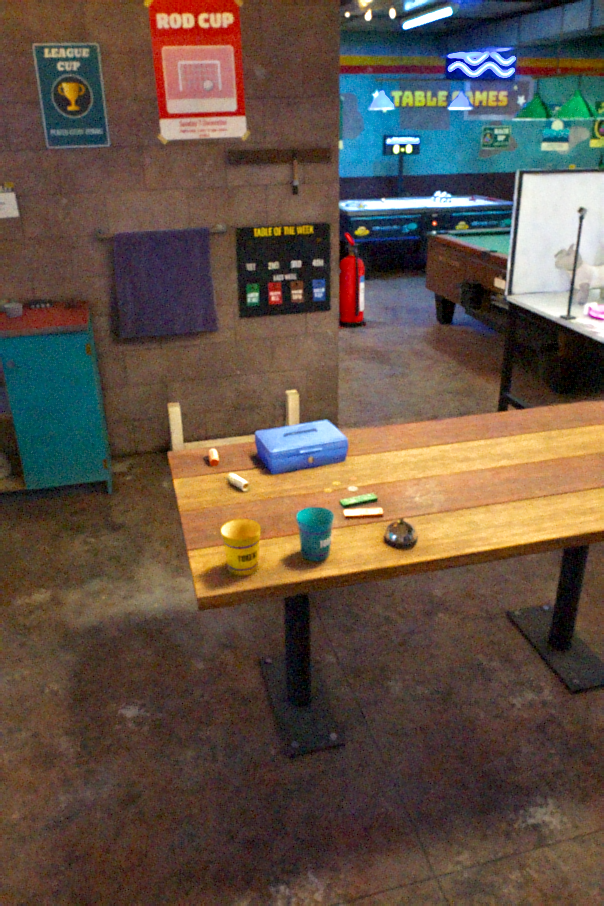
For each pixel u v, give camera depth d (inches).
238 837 73.32
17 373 127.54
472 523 72.28
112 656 98.96
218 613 107.39
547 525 71.65
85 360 129.70
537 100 215.39
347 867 70.10
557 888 67.58
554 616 96.67
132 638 102.41
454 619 105.13
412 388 195.63
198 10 127.80
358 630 103.27
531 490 78.45
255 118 137.74
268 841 72.85
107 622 105.79
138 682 94.26
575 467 83.40
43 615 107.48
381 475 82.39
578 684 91.69
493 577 114.57
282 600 110.07
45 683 94.25
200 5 127.56
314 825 74.47
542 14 267.83
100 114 130.69
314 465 84.39
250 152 139.38
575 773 79.72
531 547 69.23
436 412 179.39
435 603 108.70
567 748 82.98
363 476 82.24
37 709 90.01
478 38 315.03
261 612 107.45
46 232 136.62
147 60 129.05
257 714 88.83
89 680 94.69
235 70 133.39
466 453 87.40
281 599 110.30
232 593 62.51
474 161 380.06
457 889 67.78
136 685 93.75
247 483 79.40
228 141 138.22
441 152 373.65
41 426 132.60
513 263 155.54
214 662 97.60
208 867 70.32
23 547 125.01
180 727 87.07
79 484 141.93
